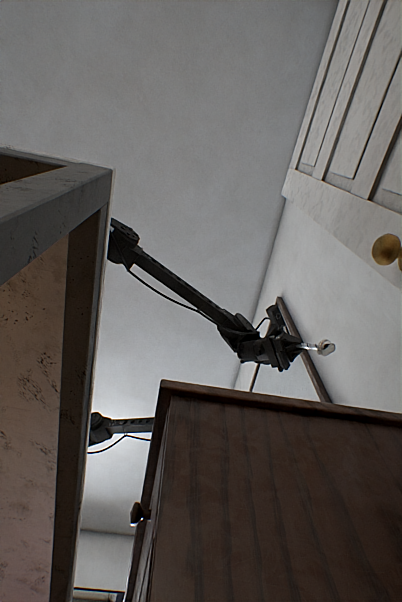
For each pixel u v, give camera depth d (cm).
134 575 78.3
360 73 102.0
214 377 257.2
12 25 170.3
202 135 190.4
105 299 231.2
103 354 249.0
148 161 195.9
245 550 37.3
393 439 56.8
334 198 101.1
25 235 17.5
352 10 117.4
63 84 180.3
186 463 45.8
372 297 98.9
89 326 38.2
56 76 178.9
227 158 195.3
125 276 224.5
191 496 41.8
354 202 88.6
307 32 171.2
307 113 143.4
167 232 212.7
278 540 38.9
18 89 181.3
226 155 194.6
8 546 58.9
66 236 36.9
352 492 46.3
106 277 224.8
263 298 218.6
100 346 246.2
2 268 15.8
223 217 209.0
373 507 44.8
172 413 53.3
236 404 57.7
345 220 91.6
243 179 199.9
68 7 167.3
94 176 28.5
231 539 38.1
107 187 33.2
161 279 97.2
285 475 46.8
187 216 208.7
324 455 51.2
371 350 95.2
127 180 200.2
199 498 41.7
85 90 181.4
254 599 33.5
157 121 187.5
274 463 48.3
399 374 82.3
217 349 247.2
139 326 239.6
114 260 93.0
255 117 186.7
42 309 40.4
